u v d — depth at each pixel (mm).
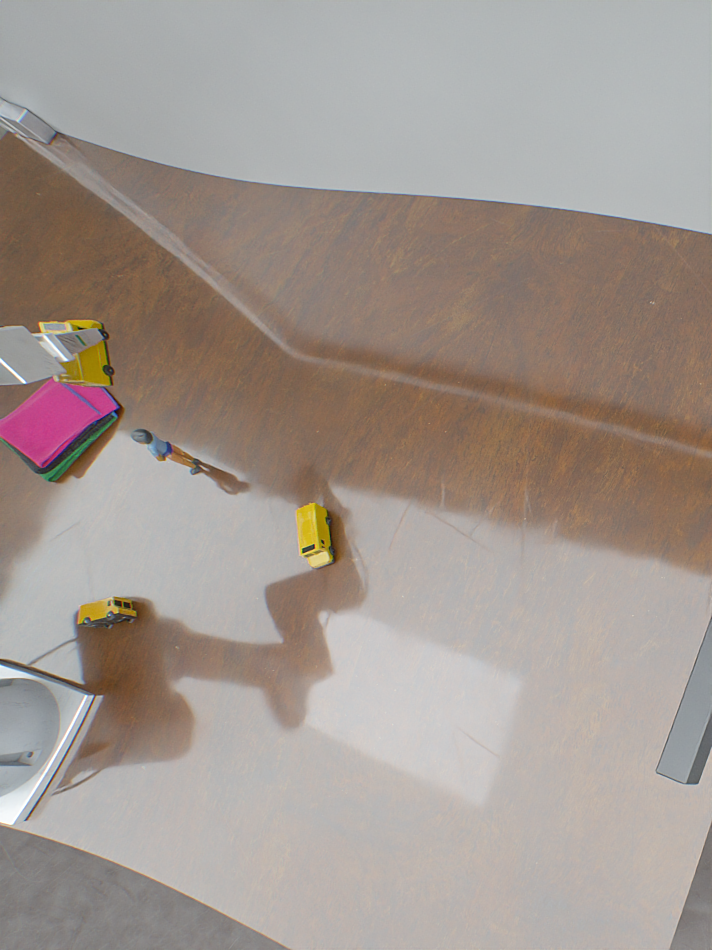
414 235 1049
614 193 974
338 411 974
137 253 1084
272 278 1049
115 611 870
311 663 886
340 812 838
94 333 687
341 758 855
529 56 710
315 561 900
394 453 953
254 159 1039
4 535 951
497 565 911
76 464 979
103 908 1512
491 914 806
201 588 917
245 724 867
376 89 811
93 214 1109
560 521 922
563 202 1025
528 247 1028
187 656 893
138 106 993
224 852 823
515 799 841
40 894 1526
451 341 992
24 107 1123
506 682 876
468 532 922
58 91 1037
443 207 1061
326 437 965
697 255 1012
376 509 935
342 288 1031
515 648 885
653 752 852
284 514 939
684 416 950
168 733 865
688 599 894
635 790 842
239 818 835
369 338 1002
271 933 796
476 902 810
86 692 877
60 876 1535
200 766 853
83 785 849
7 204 1115
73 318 1052
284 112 898
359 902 809
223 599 912
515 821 835
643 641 883
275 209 1091
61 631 908
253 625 901
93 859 1542
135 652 896
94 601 918
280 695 877
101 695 881
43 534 949
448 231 1046
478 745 858
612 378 967
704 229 1013
